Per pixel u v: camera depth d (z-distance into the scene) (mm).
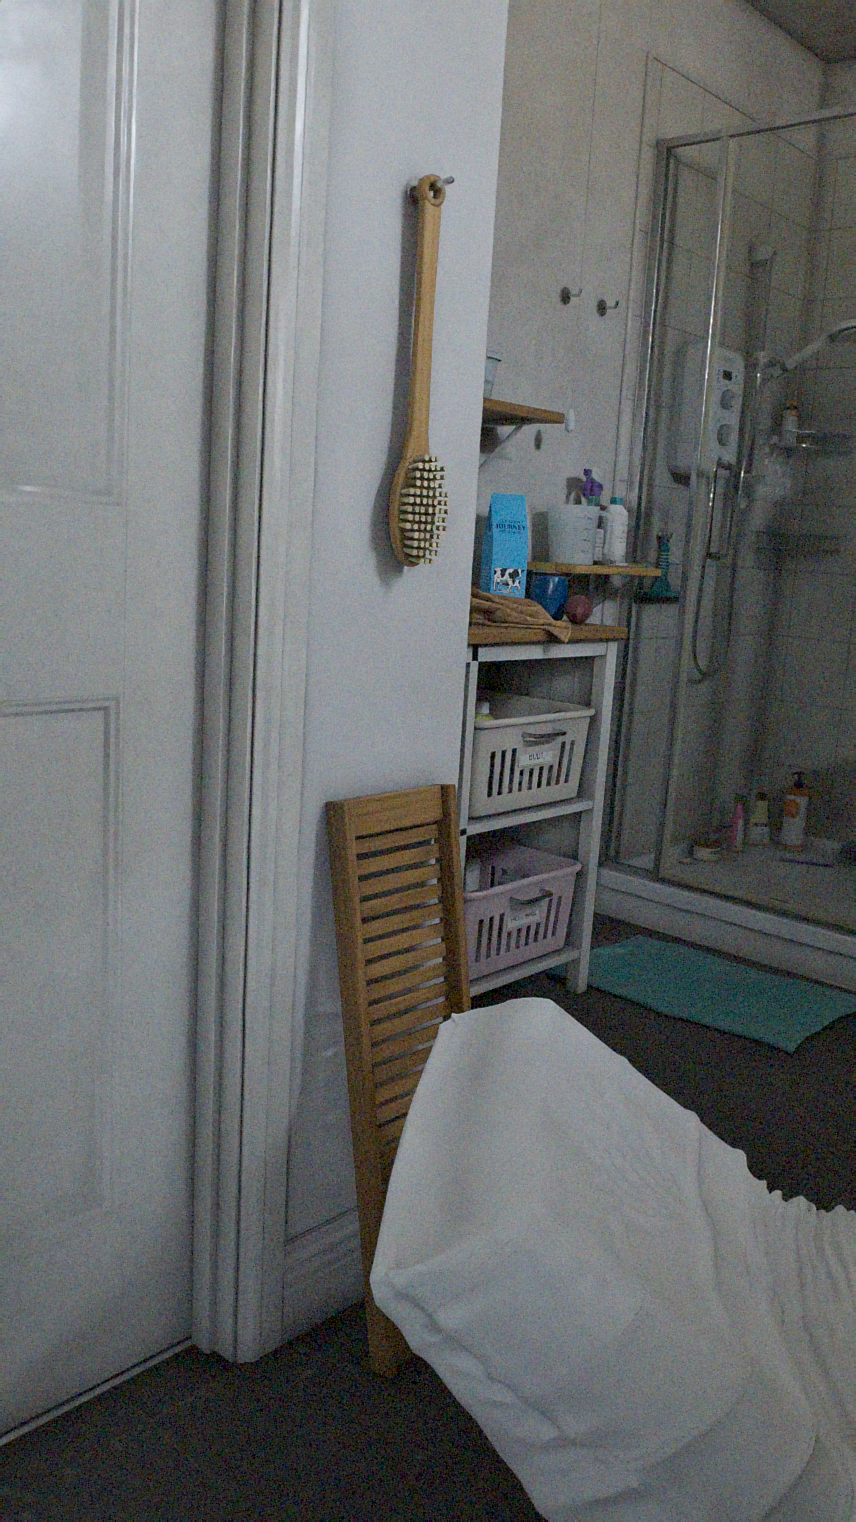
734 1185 1195
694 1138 1207
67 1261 1278
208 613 1262
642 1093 1222
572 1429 834
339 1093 1462
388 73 1239
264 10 1131
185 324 1187
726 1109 2134
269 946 1310
